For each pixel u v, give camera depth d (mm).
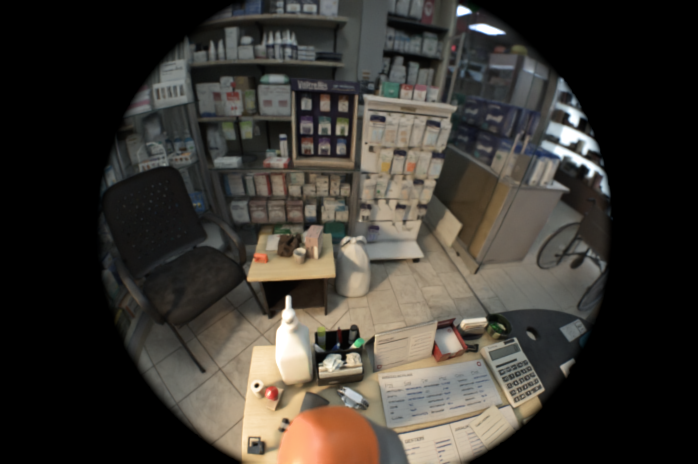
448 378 608
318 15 1449
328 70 1957
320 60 1660
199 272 1193
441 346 668
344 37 1814
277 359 487
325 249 1480
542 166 1600
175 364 1183
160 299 1023
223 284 1170
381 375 609
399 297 1788
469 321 710
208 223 2084
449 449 447
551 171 1637
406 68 2488
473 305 1767
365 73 1686
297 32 1736
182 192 1234
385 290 1837
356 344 574
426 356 660
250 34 1677
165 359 1192
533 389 559
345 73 1992
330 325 1540
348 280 1631
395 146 1670
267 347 653
